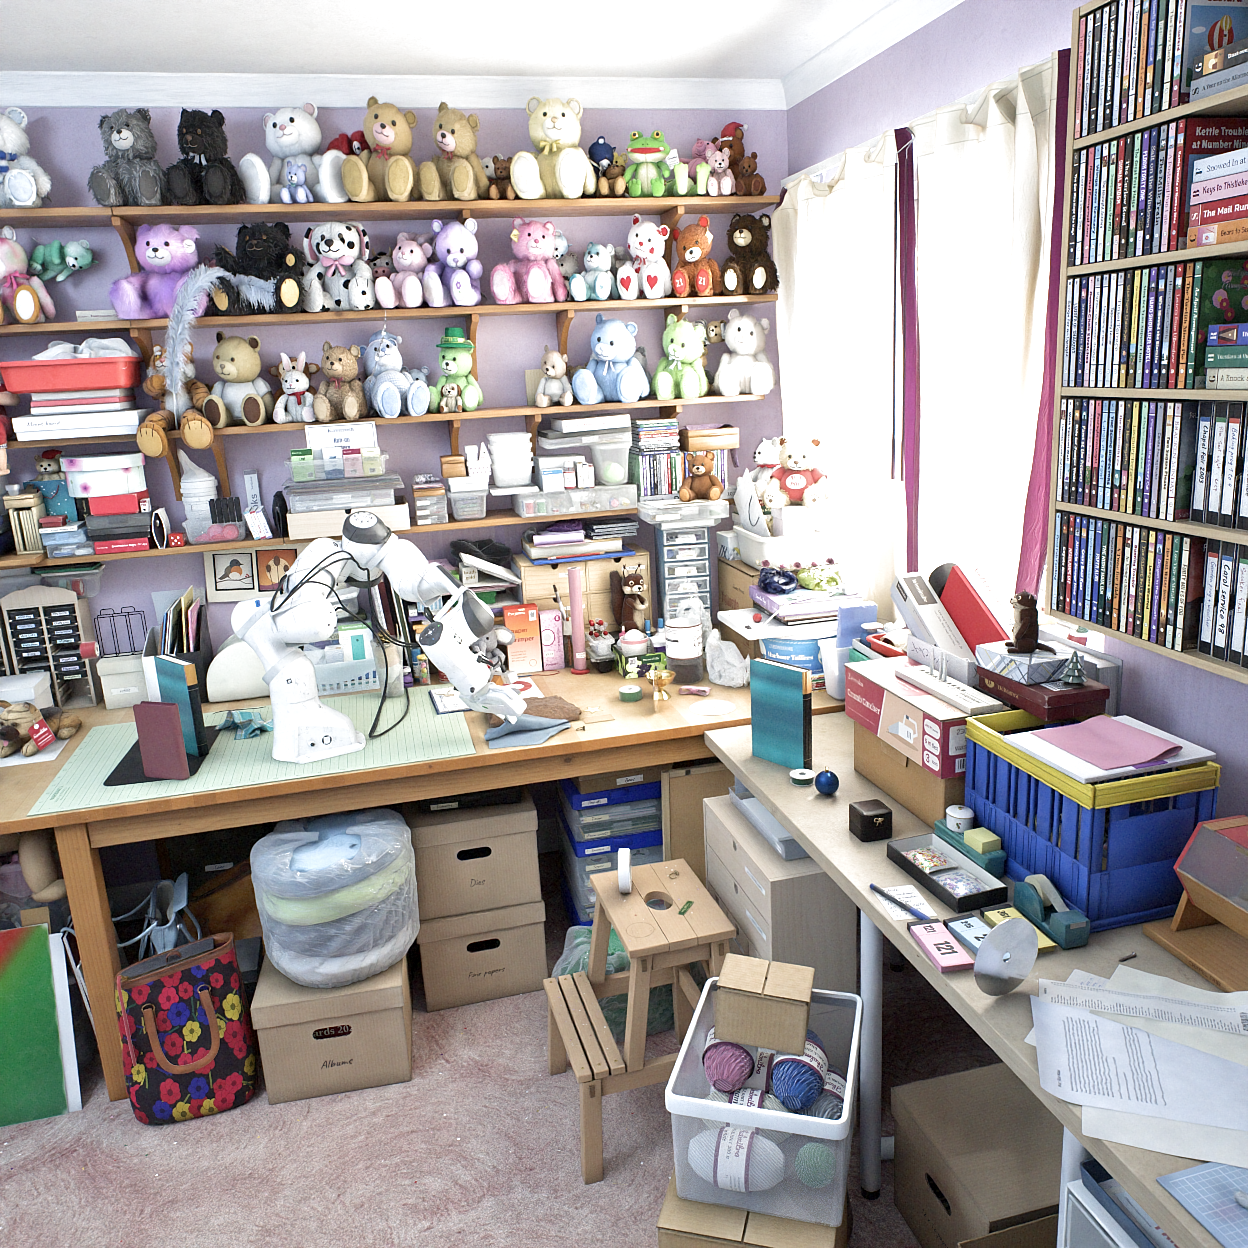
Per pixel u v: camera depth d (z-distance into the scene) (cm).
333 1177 218.9
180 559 309.2
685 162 313.4
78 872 231.6
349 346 307.6
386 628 307.7
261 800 239.3
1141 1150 119.1
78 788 238.8
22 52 254.8
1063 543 194.5
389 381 291.9
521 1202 209.7
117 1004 232.0
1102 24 170.6
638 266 306.9
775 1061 171.4
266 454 308.6
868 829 196.0
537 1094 240.5
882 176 254.5
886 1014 262.5
